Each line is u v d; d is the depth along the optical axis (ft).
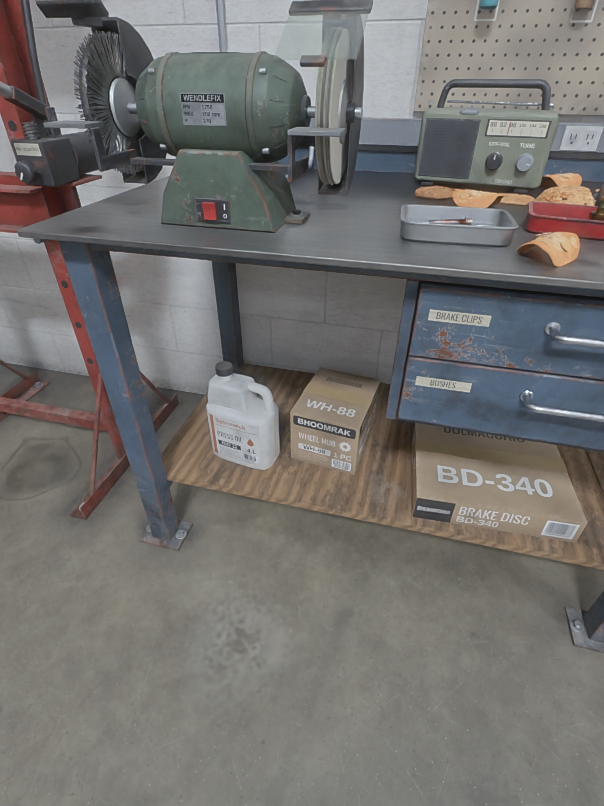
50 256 3.683
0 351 6.737
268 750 2.915
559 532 3.339
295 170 2.007
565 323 2.072
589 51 3.177
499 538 3.402
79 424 5.080
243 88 2.027
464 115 3.085
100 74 2.191
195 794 2.734
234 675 3.280
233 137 2.161
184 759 2.874
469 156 3.198
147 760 2.869
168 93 2.109
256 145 2.169
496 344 2.217
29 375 6.241
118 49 2.285
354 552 4.137
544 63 3.274
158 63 2.131
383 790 2.753
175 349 5.847
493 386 2.357
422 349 2.335
